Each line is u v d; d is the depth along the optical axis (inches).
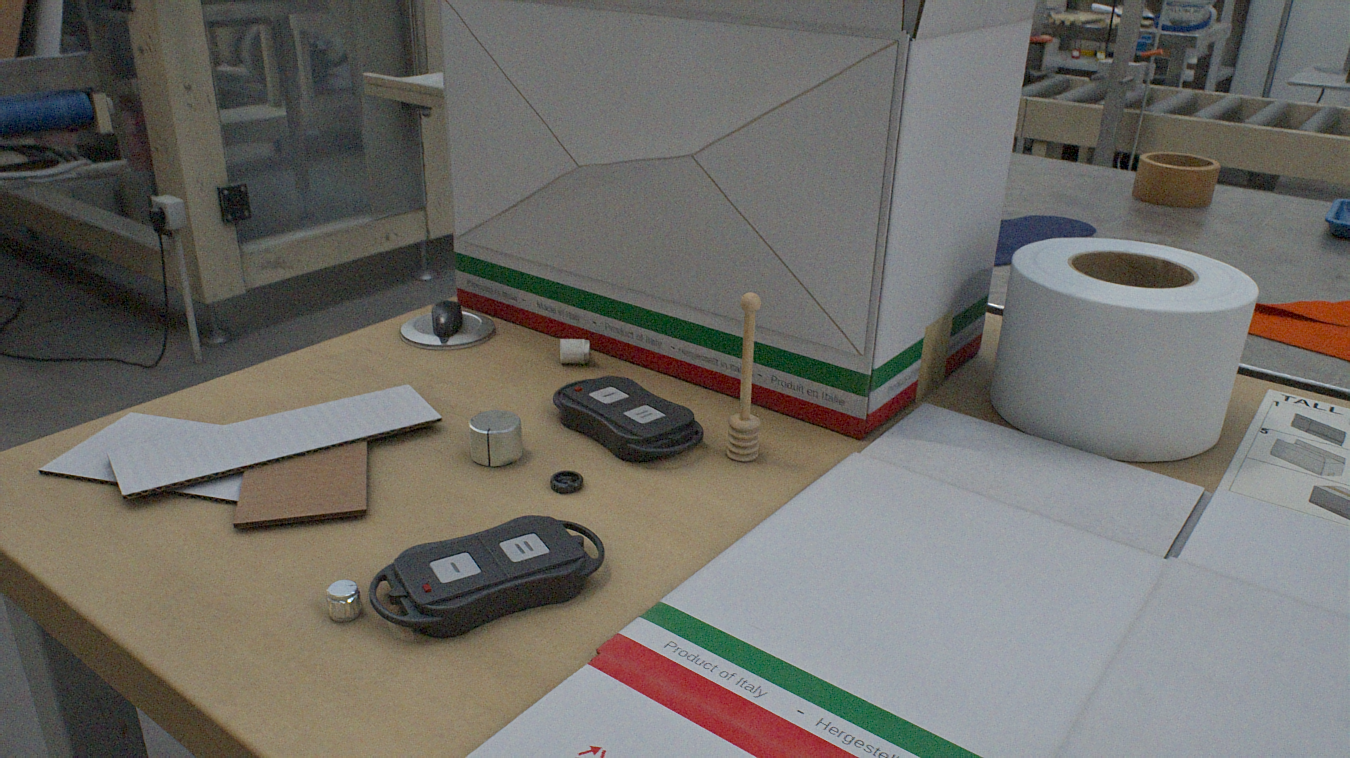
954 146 26.64
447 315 32.50
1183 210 49.62
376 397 28.01
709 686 18.20
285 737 17.24
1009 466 25.69
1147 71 103.60
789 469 25.87
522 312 33.72
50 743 27.15
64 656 25.45
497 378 30.30
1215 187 54.01
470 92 31.86
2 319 121.63
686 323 29.64
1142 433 26.27
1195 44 123.77
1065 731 17.44
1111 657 19.22
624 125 28.52
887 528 22.98
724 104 26.41
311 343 117.55
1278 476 26.14
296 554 22.00
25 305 125.85
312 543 22.39
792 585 20.97
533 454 26.22
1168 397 25.86
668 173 28.09
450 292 133.82
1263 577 21.65
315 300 129.94
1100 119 107.31
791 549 22.14
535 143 30.76
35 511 23.25
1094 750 17.05
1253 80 196.64
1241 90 198.35
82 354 113.16
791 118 25.37
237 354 114.24
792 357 27.77
